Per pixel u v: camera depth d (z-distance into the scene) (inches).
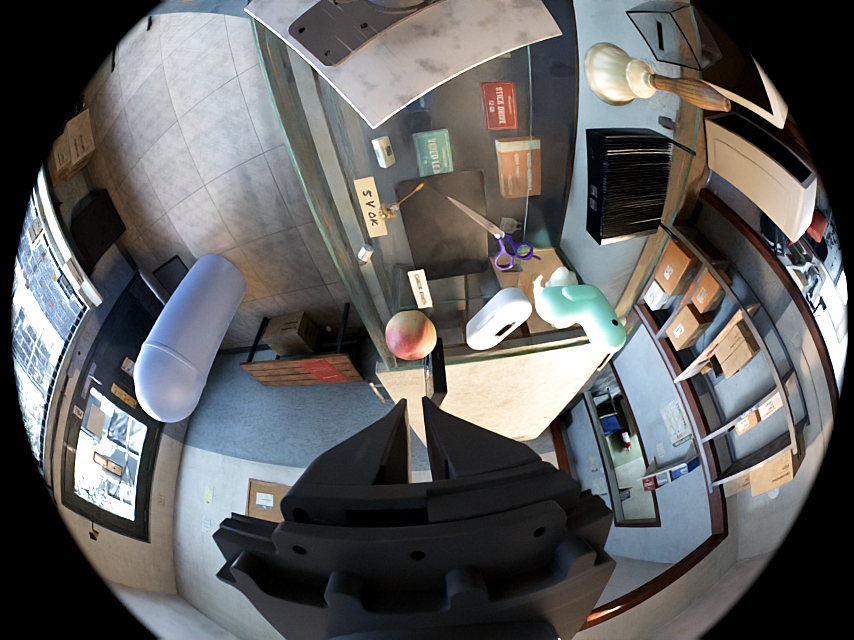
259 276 57.77
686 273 44.99
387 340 15.39
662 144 6.35
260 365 58.27
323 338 78.09
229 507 43.92
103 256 29.93
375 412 60.78
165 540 28.29
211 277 46.69
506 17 4.21
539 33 4.56
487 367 23.15
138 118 15.90
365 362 70.83
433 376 16.57
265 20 3.14
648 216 9.32
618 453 139.32
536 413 36.00
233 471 51.20
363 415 60.57
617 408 161.13
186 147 28.22
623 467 131.57
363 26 4.48
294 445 56.43
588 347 21.99
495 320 15.70
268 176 39.00
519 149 19.21
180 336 35.99
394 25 4.55
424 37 5.08
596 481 112.27
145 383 27.00
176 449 52.16
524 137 19.30
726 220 31.78
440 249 20.82
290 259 55.12
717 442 34.51
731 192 34.07
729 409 34.48
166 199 34.93
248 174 37.58
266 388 68.70
